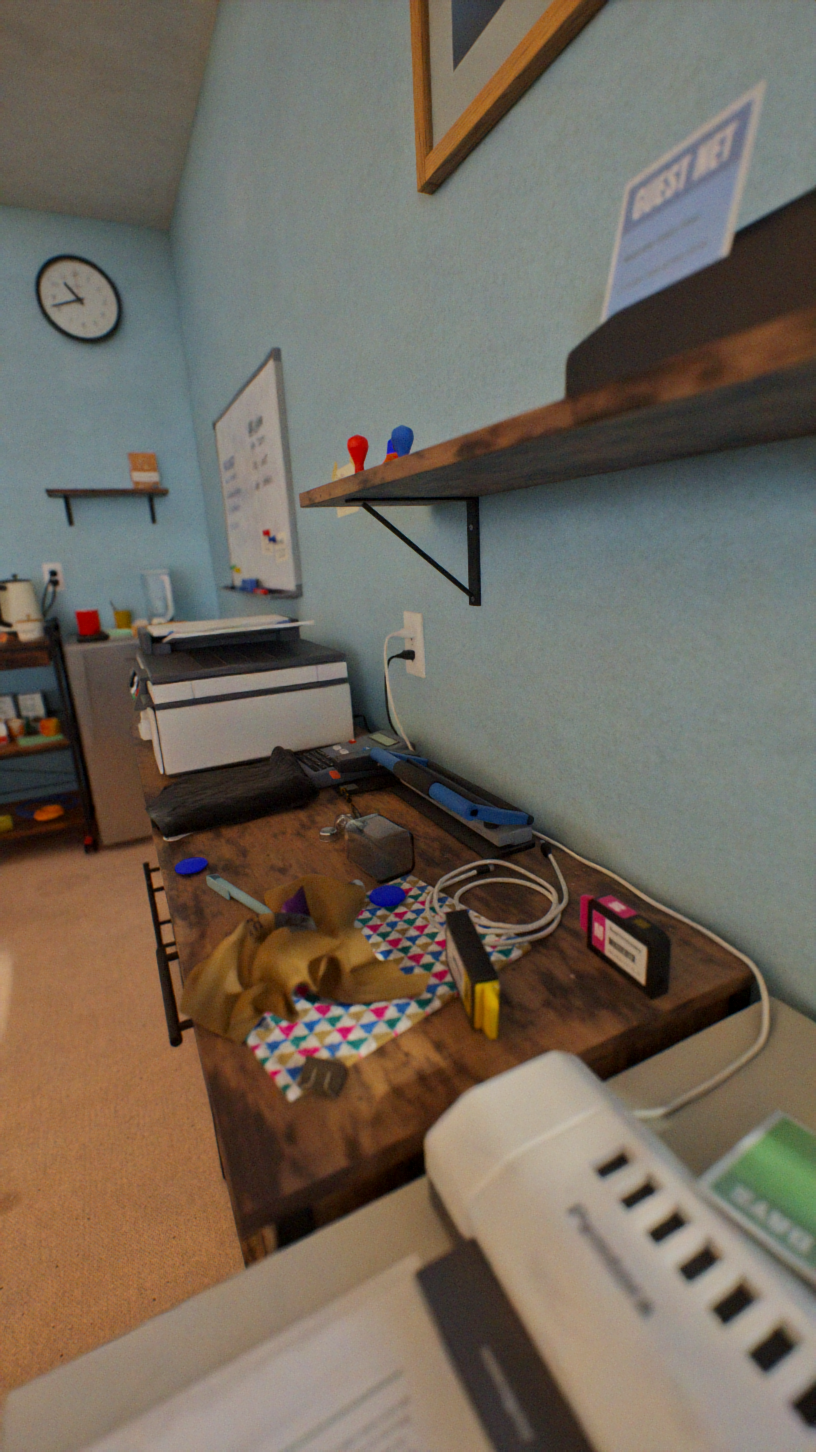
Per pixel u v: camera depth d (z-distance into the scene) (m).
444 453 0.528
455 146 0.756
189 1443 0.283
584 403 0.377
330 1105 0.438
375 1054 0.481
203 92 1.793
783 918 0.551
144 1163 1.204
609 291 0.462
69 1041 1.524
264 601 2.107
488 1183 0.334
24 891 2.249
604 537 0.671
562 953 0.588
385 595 1.208
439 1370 0.304
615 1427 0.243
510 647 0.860
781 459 0.490
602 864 0.758
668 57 0.521
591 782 0.753
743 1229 0.304
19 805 2.673
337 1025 0.506
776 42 0.446
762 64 0.457
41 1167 1.206
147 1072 1.419
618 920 0.544
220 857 0.813
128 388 2.640
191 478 2.819
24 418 2.506
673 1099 0.452
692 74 0.505
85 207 2.390
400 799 0.973
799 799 0.520
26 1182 1.178
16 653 2.283
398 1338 0.317
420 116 0.811
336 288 1.187
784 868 0.543
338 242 1.147
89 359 2.559
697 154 0.396
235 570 2.300
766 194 0.469
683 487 0.573
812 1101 0.445
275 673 1.153
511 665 0.865
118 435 2.660
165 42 1.652
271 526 1.823
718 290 0.349
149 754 1.269
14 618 2.404
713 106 0.494
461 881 0.724
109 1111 1.323
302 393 1.448
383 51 0.910
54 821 2.500
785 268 0.315
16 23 1.572
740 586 0.538
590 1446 0.257
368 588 1.279
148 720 1.175
